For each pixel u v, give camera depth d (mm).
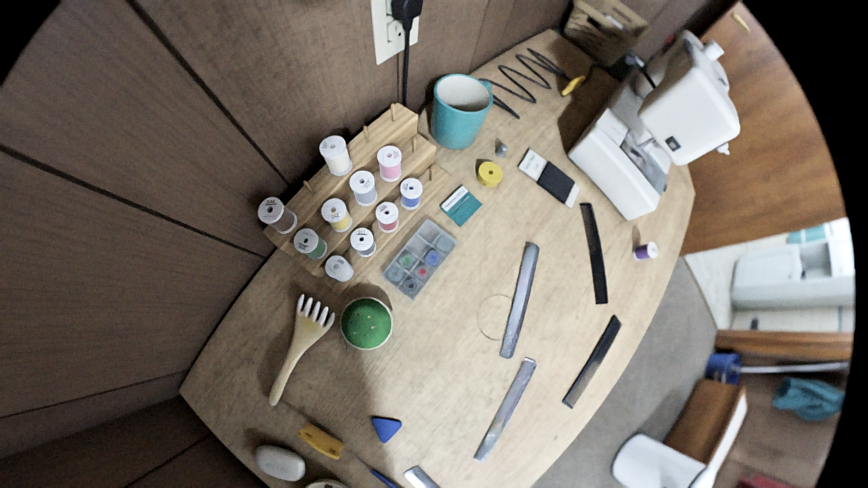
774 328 621
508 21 300
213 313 351
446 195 383
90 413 174
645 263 379
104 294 148
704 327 1109
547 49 398
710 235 739
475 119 303
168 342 285
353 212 329
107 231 123
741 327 991
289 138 238
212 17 76
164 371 310
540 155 386
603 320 376
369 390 373
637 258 372
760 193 332
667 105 169
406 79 265
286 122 216
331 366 374
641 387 1099
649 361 1104
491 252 380
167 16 51
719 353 1081
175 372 342
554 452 368
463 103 350
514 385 370
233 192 231
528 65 389
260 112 181
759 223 408
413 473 365
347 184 303
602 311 376
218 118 151
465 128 323
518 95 386
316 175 290
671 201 385
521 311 373
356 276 368
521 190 383
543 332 375
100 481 139
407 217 369
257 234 321
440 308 377
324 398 372
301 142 258
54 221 71
